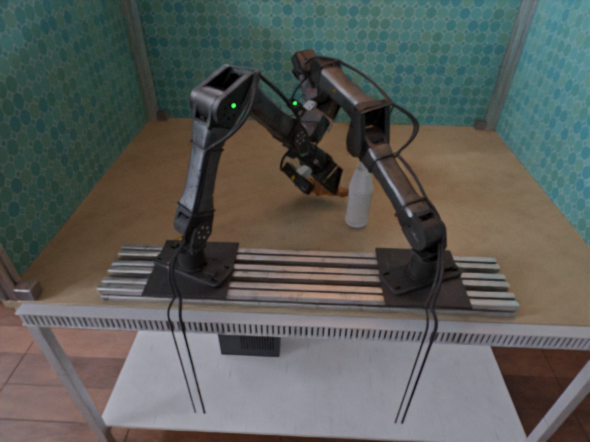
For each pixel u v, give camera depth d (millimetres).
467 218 1190
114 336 1920
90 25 1247
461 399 1450
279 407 1419
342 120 1719
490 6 1432
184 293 881
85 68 1228
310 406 1423
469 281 928
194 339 1641
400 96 1645
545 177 1307
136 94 1593
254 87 763
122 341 1898
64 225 1142
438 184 1338
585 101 1130
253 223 1159
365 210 1111
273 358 1575
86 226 1139
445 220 1181
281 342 1634
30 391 1696
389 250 1002
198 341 1633
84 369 1780
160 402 1428
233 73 813
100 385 1721
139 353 1586
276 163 1439
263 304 904
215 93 763
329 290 902
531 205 1247
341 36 1515
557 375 1782
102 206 1217
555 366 1818
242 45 1550
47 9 1043
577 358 1852
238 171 1391
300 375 1518
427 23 1475
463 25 1474
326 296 887
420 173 1394
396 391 1471
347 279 929
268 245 1083
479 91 1618
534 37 1402
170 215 1185
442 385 1492
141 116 1647
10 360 1811
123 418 1382
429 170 1411
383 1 1437
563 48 1238
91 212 1192
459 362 1570
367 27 1492
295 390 1470
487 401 1445
